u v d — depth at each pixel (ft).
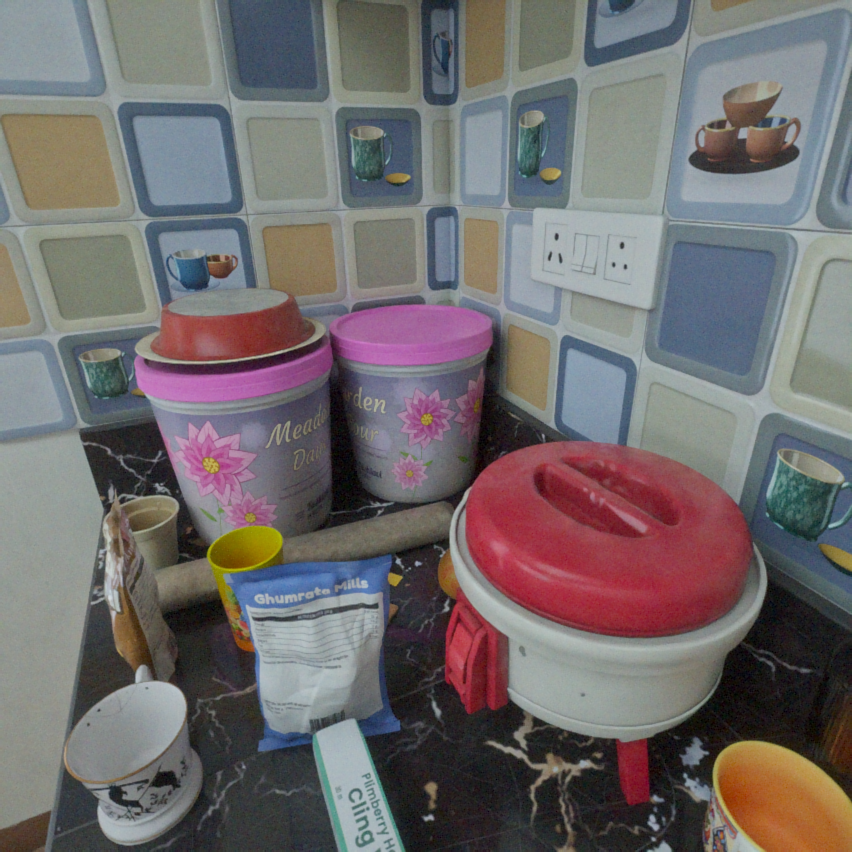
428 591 2.334
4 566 2.952
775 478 1.656
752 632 1.780
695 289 1.786
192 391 2.153
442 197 3.168
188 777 1.554
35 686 3.284
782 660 1.698
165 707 1.622
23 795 3.531
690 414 1.902
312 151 2.795
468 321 2.944
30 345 2.602
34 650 3.197
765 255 1.553
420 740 1.718
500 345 2.987
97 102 2.370
